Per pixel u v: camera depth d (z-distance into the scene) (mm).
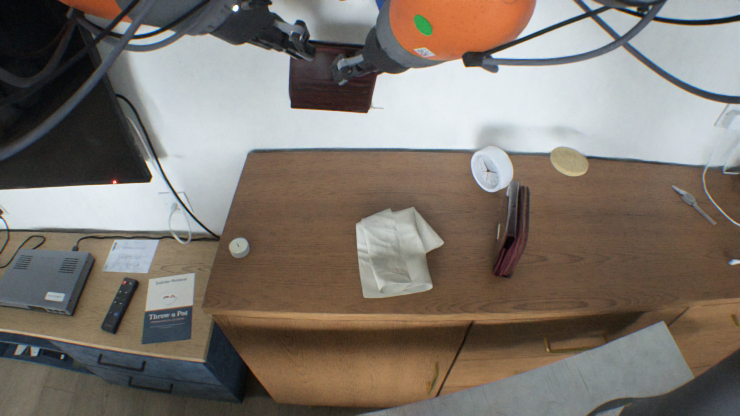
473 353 797
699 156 902
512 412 553
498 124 877
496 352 796
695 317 712
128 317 995
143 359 969
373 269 708
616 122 847
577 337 750
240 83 804
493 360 832
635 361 589
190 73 778
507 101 828
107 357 999
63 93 673
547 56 736
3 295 966
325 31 717
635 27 270
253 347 794
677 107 792
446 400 570
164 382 1128
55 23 556
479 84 800
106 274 1084
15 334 1134
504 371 892
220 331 1082
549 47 720
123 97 745
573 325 704
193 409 1303
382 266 707
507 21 296
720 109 780
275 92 824
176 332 972
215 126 891
